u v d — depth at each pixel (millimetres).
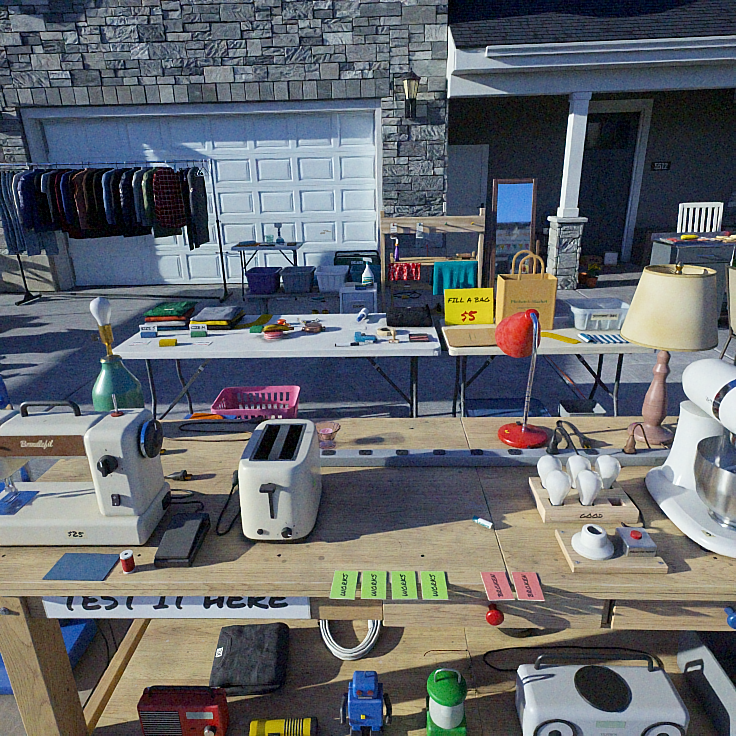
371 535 1213
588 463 1286
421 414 3776
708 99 8598
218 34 6964
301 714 1487
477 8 7297
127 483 1144
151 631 1769
